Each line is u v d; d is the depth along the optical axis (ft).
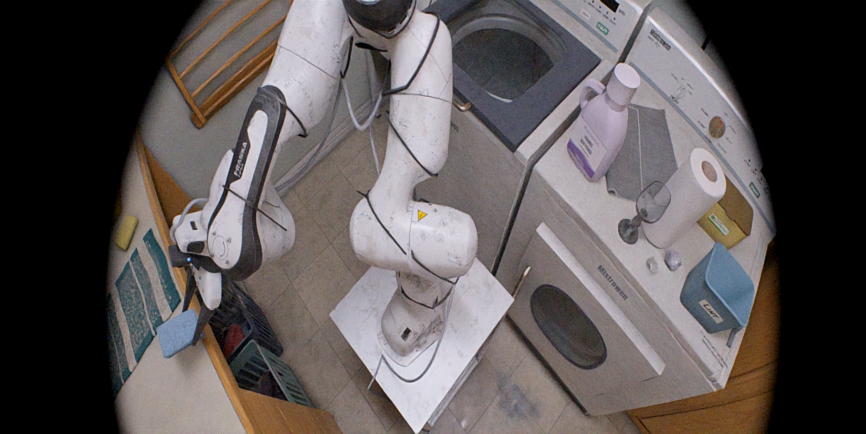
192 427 2.231
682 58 2.752
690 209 2.169
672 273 2.603
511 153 3.008
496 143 3.100
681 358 2.606
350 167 6.480
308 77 1.467
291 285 5.754
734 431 3.216
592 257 2.901
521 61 4.393
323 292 5.727
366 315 2.930
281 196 6.259
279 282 5.766
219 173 1.653
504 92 4.942
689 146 3.020
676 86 2.905
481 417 5.185
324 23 1.404
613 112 2.293
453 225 1.759
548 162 2.881
